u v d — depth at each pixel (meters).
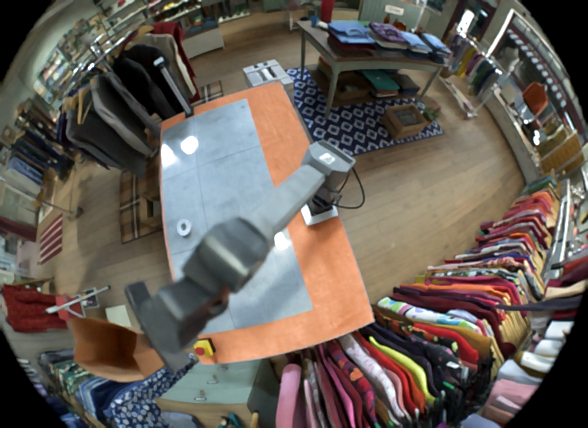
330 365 0.633
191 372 0.877
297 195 0.252
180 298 0.140
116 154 1.040
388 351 0.526
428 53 1.089
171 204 0.814
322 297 0.692
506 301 0.332
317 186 0.279
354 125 1.762
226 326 0.664
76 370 0.331
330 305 0.681
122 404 0.289
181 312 0.129
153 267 1.435
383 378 0.380
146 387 0.520
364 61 1.141
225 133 0.909
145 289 0.191
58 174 1.663
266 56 2.158
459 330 0.387
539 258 0.373
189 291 0.154
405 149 1.687
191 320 0.142
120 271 1.417
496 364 0.193
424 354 0.433
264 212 0.223
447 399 0.195
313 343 0.638
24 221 1.152
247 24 2.583
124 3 1.180
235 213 0.793
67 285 1.322
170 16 2.075
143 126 1.212
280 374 1.171
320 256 0.737
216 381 0.758
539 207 0.553
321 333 0.649
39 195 1.376
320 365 0.666
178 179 0.848
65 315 0.663
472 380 0.195
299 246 0.750
